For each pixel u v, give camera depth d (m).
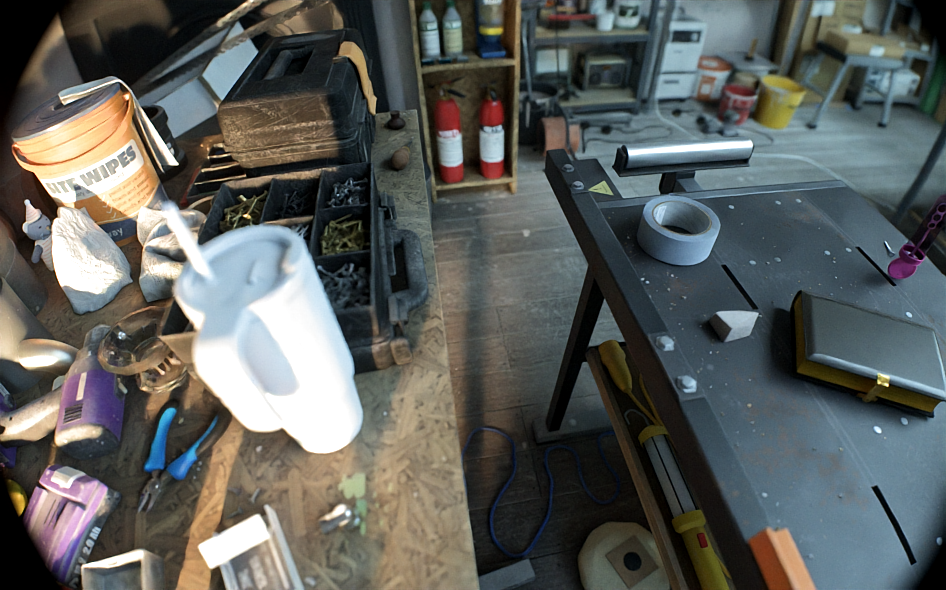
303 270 0.320
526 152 2.422
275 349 0.324
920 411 0.449
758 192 0.763
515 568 1.009
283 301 0.307
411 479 0.447
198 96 1.056
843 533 0.377
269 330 0.310
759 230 0.691
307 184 0.668
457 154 1.961
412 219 0.749
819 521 0.387
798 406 0.474
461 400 1.374
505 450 1.260
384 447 0.471
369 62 0.863
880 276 0.615
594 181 0.793
